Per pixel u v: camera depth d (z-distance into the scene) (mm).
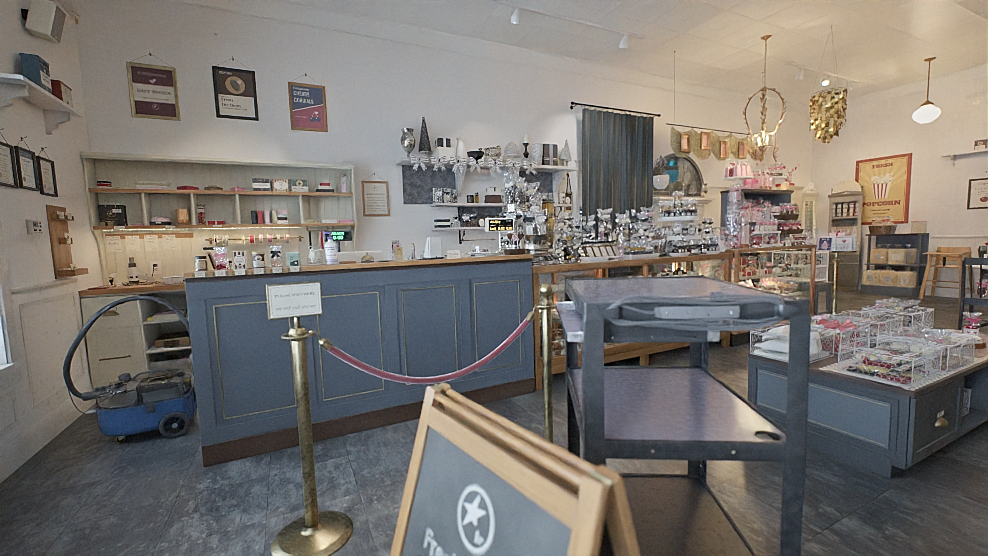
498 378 3163
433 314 2904
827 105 4977
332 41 4471
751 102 7613
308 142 4435
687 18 4741
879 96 7584
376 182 4764
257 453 2459
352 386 2691
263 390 2463
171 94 3888
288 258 2500
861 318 2834
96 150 3685
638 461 2269
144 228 3707
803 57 5947
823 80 6518
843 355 2528
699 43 5390
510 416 2886
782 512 1110
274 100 4268
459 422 945
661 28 4969
